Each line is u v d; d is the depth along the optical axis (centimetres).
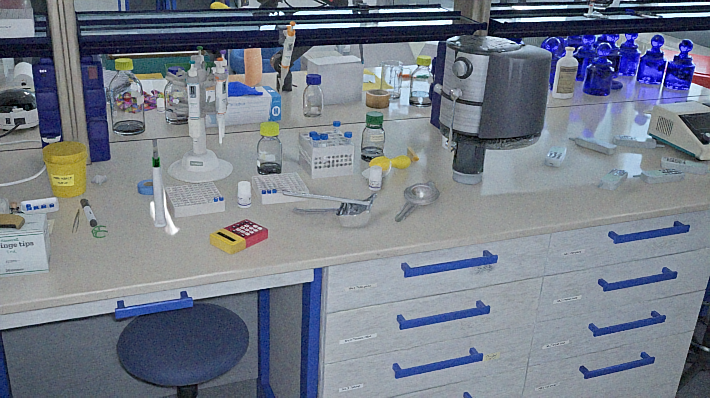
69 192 187.5
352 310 180.4
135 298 157.8
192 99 190.8
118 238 170.1
